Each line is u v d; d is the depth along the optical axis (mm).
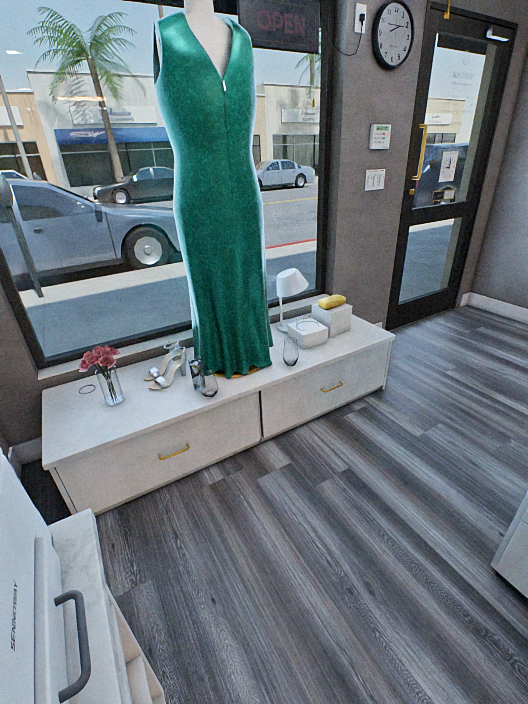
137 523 1469
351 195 2166
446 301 3192
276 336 2078
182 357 1675
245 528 1429
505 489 1528
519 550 1056
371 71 1892
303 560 1303
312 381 1837
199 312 1547
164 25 1084
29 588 375
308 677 1000
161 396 1596
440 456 1716
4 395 1623
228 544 1371
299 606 1167
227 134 1239
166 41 1096
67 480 1345
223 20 1200
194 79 1135
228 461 1754
